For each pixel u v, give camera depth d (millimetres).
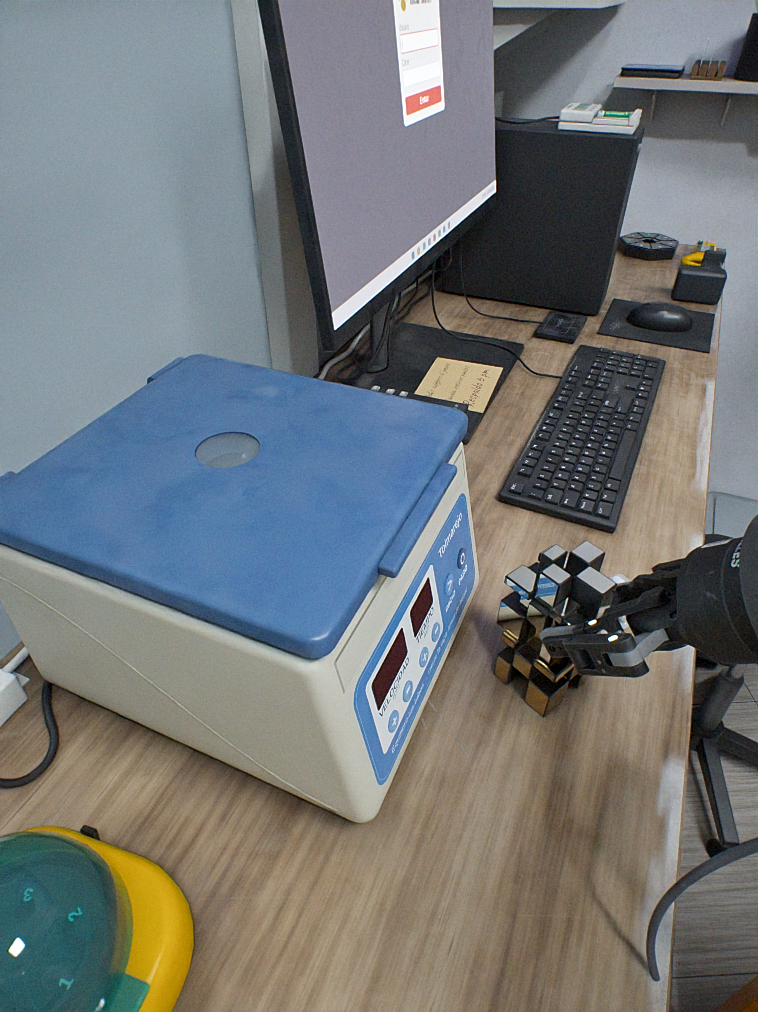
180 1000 390
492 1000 390
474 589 609
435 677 533
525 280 1177
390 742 457
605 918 423
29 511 426
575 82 1403
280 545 397
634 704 548
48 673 529
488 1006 387
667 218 1481
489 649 593
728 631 365
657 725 532
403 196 757
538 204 1093
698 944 1308
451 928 419
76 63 534
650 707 545
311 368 988
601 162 1020
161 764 508
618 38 1330
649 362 995
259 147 759
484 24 915
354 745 406
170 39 617
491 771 502
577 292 1151
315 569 381
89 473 457
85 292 602
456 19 821
